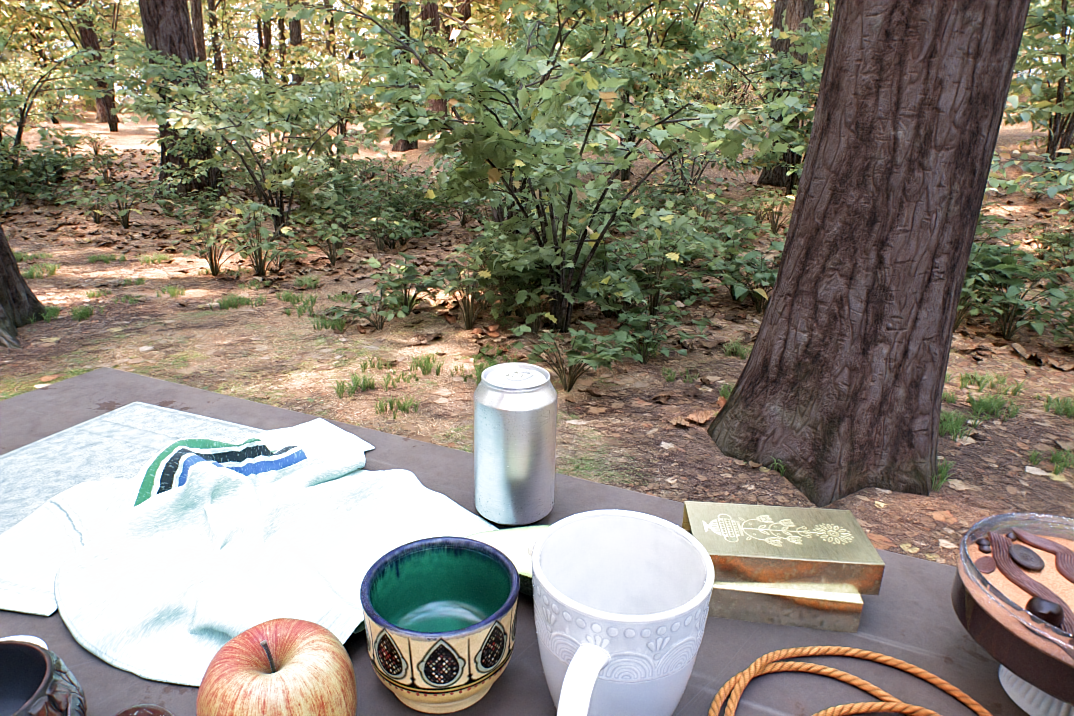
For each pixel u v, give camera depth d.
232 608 0.441
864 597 0.497
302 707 0.327
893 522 2.157
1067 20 6.504
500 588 0.427
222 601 0.446
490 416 0.534
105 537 0.497
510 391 0.529
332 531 0.539
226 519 0.540
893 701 0.404
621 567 0.415
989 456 2.587
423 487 0.622
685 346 3.597
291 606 0.437
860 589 0.462
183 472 0.539
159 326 3.834
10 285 3.710
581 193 3.168
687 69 8.688
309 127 6.034
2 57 24.681
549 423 0.546
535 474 0.550
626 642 0.327
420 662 0.366
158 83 7.576
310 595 0.444
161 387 0.828
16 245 5.796
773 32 7.269
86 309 3.956
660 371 3.347
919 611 0.484
